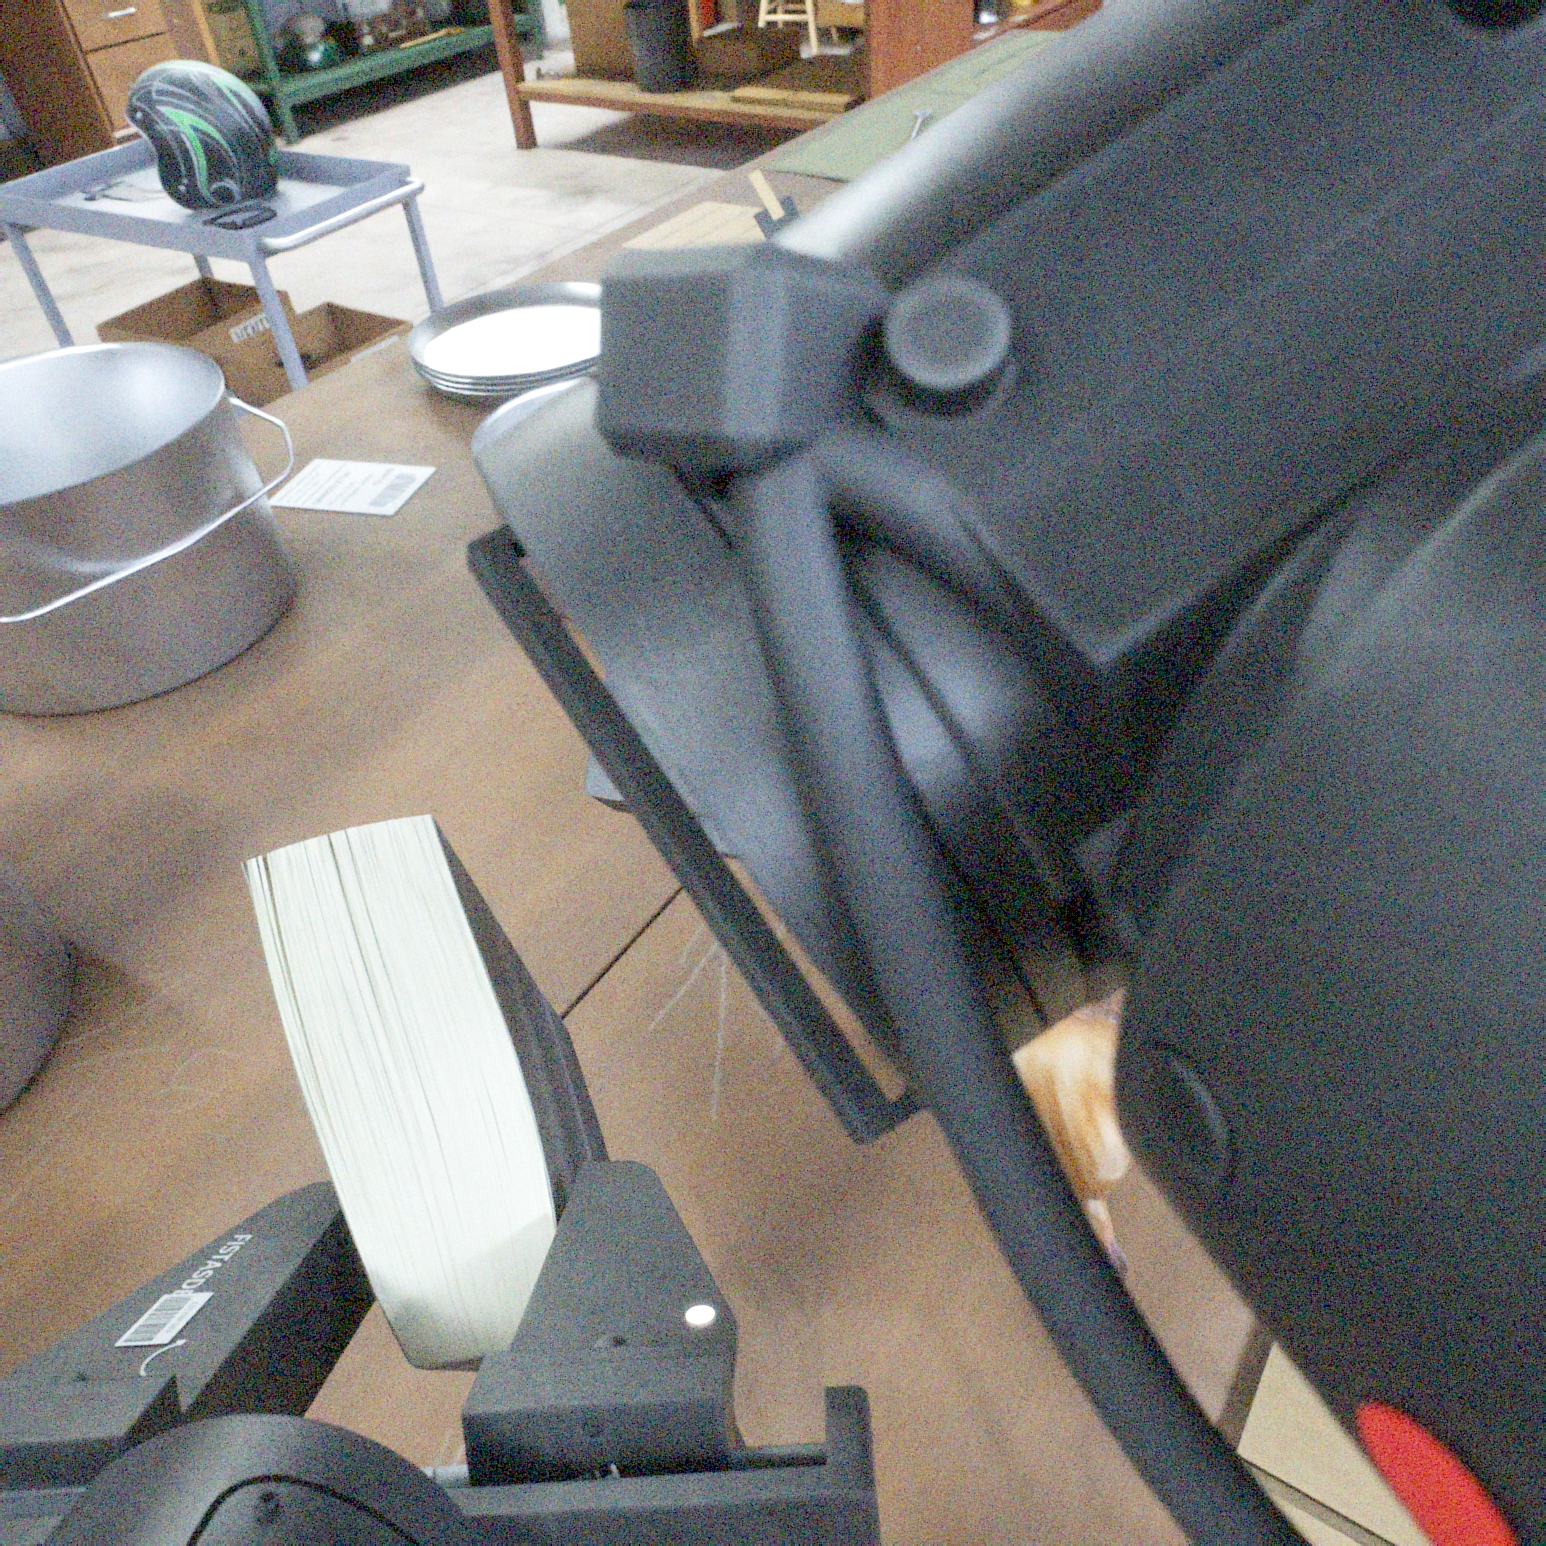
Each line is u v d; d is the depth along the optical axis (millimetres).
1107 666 50
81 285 3970
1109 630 51
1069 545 53
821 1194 490
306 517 937
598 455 67
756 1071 535
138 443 876
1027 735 61
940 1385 432
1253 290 55
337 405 1088
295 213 2343
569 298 1183
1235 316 55
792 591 54
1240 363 54
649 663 61
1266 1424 410
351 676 777
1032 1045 401
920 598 60
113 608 724
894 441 55
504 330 1137
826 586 55
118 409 859
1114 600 51
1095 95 67
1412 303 53
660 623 61
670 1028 555
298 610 839
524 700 746
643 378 55
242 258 2308
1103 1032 382
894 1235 475
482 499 941
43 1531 147
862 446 55
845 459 55
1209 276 55
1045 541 53
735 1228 481
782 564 54
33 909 579
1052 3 3834
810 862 61
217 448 749
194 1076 552
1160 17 69
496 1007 239
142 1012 582
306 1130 527
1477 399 50
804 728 55
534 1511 144
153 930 622
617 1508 143
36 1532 147
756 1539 144
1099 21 74
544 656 94
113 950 613
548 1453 155
